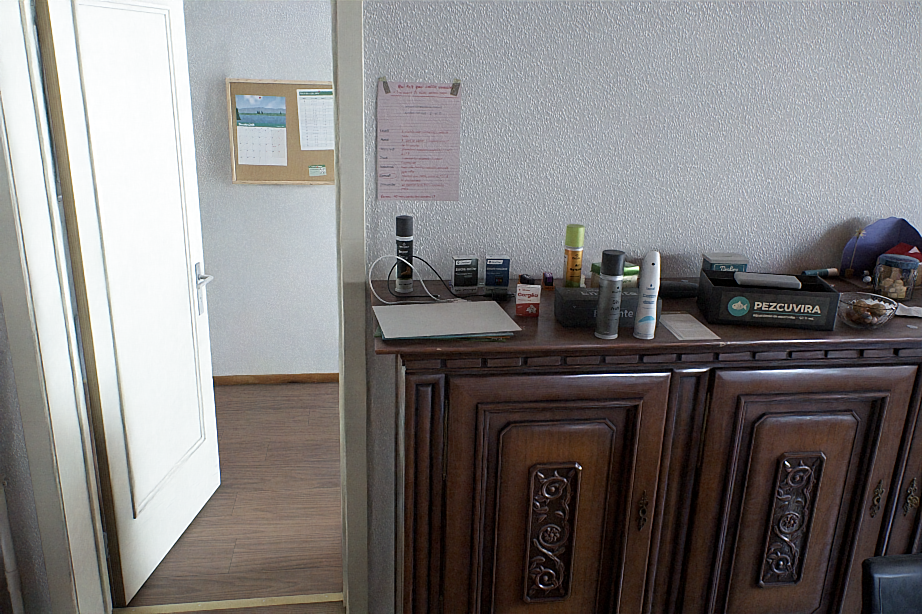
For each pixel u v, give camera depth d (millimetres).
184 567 2737
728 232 2138
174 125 2647
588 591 1906
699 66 1980
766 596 1990
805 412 1830
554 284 2031
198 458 3014
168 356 2709
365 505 2235
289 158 3887
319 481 3307
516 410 1714
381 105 1899
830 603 2033
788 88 2032
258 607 2552
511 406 1701
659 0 1915
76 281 2187
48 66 2004
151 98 2484
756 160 2083
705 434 1810
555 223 2060
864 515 1945
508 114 1951
